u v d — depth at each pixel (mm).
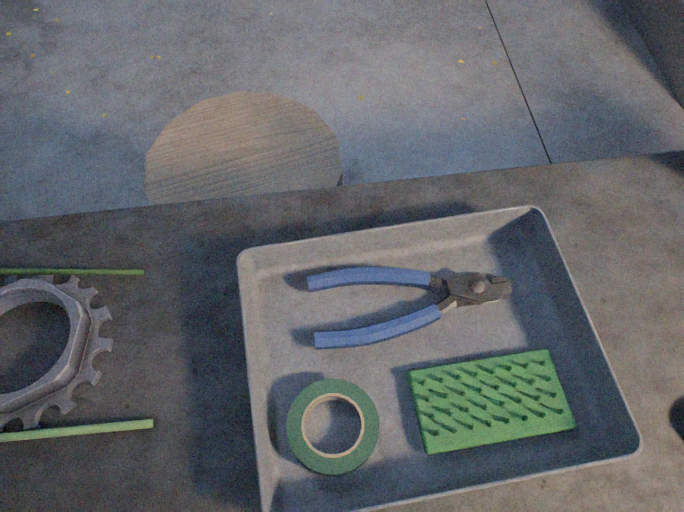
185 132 879
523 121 1715
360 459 355
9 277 439
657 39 1823
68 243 454
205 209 471
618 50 1874
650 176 488
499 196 478
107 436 378
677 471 367
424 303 424
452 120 1717
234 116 896
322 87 1787
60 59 1851
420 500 327
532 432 368
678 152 502
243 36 1908
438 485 358
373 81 1800
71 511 355
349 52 1868
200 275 440
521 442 373
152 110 1737
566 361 401
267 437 370
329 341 395
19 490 361
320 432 377
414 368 399
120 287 434
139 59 1851
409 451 370
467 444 364
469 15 1963
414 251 446
